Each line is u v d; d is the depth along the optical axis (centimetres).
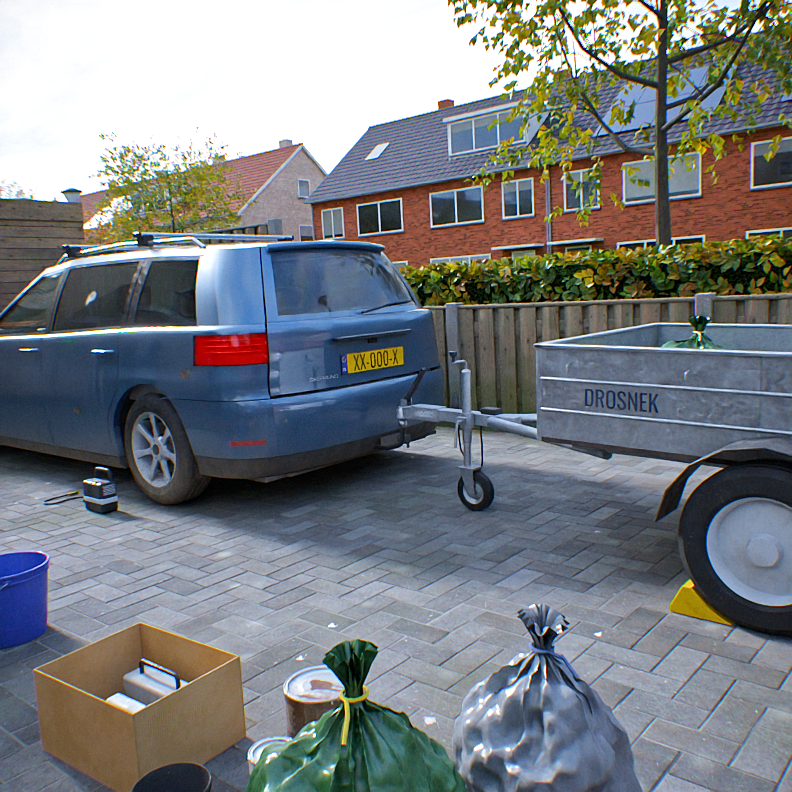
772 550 236.7
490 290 607.3
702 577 251.6
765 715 199.9
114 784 183.4
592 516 373.1
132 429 442.7
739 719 198.6
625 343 356.3
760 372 248.1
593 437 289.0
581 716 147.5
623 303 519.9
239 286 396.8
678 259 504.4
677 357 264.6
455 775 142.4
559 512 382.3
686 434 266.2
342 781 125.6
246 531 379.9
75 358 472.0
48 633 274.2
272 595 296.8
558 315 553.8
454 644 248.1
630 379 276.5
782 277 471.8
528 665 157.1
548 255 576.0
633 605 270.0
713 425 259.4
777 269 473.0
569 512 381.5
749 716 199.7
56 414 494.4
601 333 335.8
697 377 261.2
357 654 133.5
